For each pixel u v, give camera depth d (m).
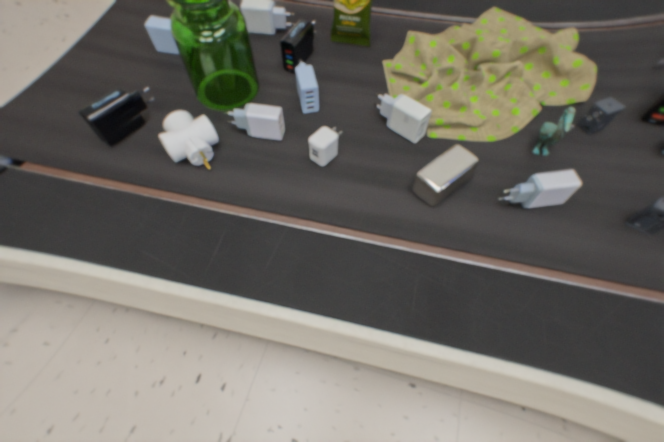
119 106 0.552
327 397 0.553
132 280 0.460
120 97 0.552
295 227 0.499
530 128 0.598
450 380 0.487
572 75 0.634
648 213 0.482
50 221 0.504
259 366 0.575
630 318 0.436
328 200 0.528
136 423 0.538
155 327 0.608
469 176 0.534
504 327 0.429
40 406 0.556
